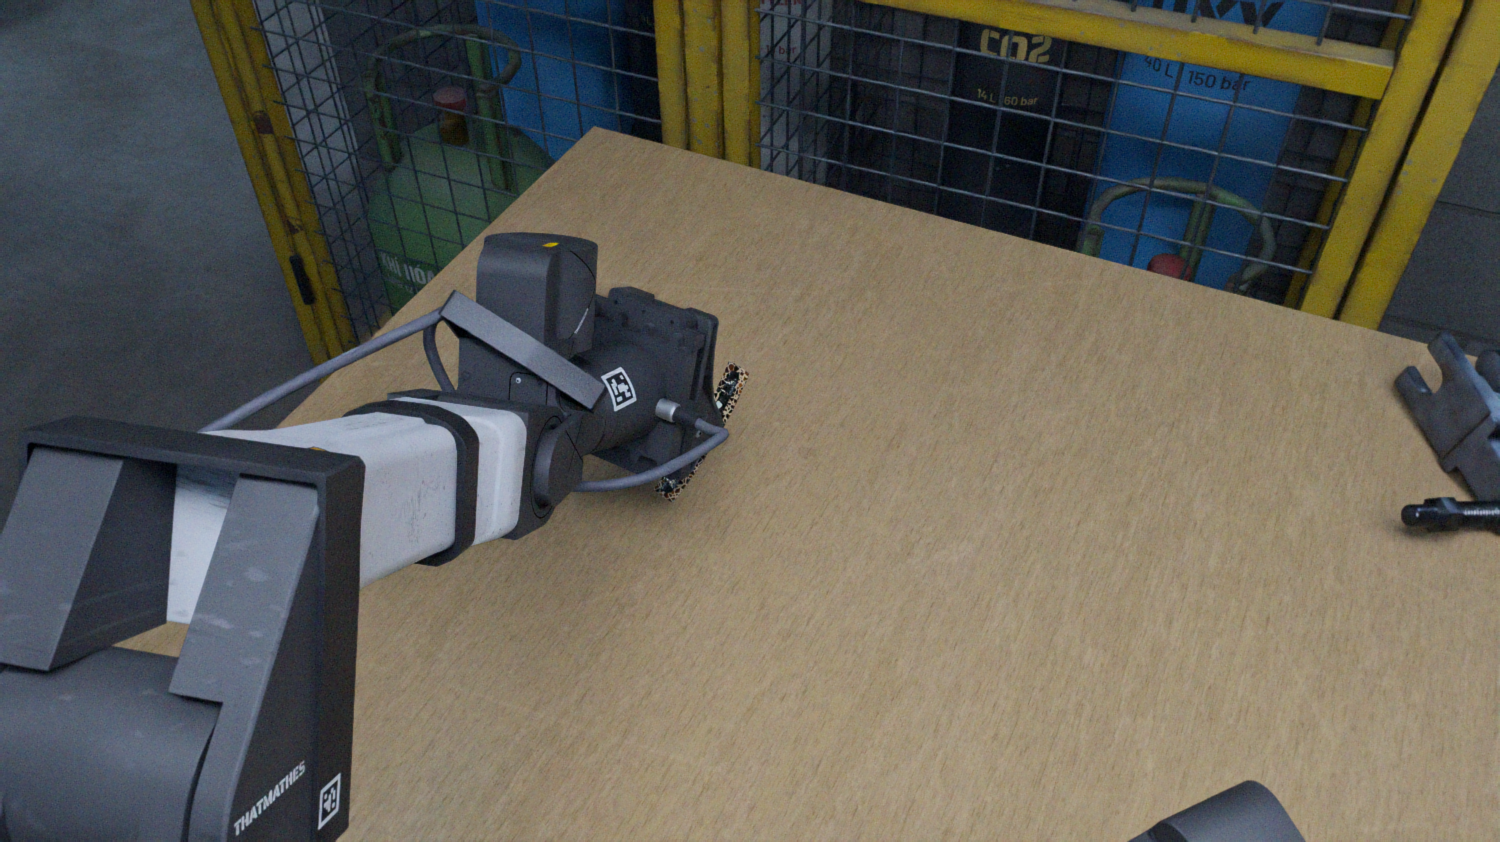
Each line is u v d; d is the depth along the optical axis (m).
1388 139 1.030
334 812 0.375
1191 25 1.043
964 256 1.065
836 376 0.960
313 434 0.421
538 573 0.827
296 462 0.349
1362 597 0.807
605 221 1.106
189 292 2.235
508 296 0.599
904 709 0.751
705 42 1.236
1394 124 1.020
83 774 0.325
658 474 0.667
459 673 0.772
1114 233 1.611
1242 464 0.891
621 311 0.723
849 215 1.109
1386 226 1.077
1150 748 0.731
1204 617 0.797
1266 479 0.880
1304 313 1.008
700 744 0.735
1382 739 0.734
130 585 0.365
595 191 1.139
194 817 0.319
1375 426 0.916
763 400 0.942
